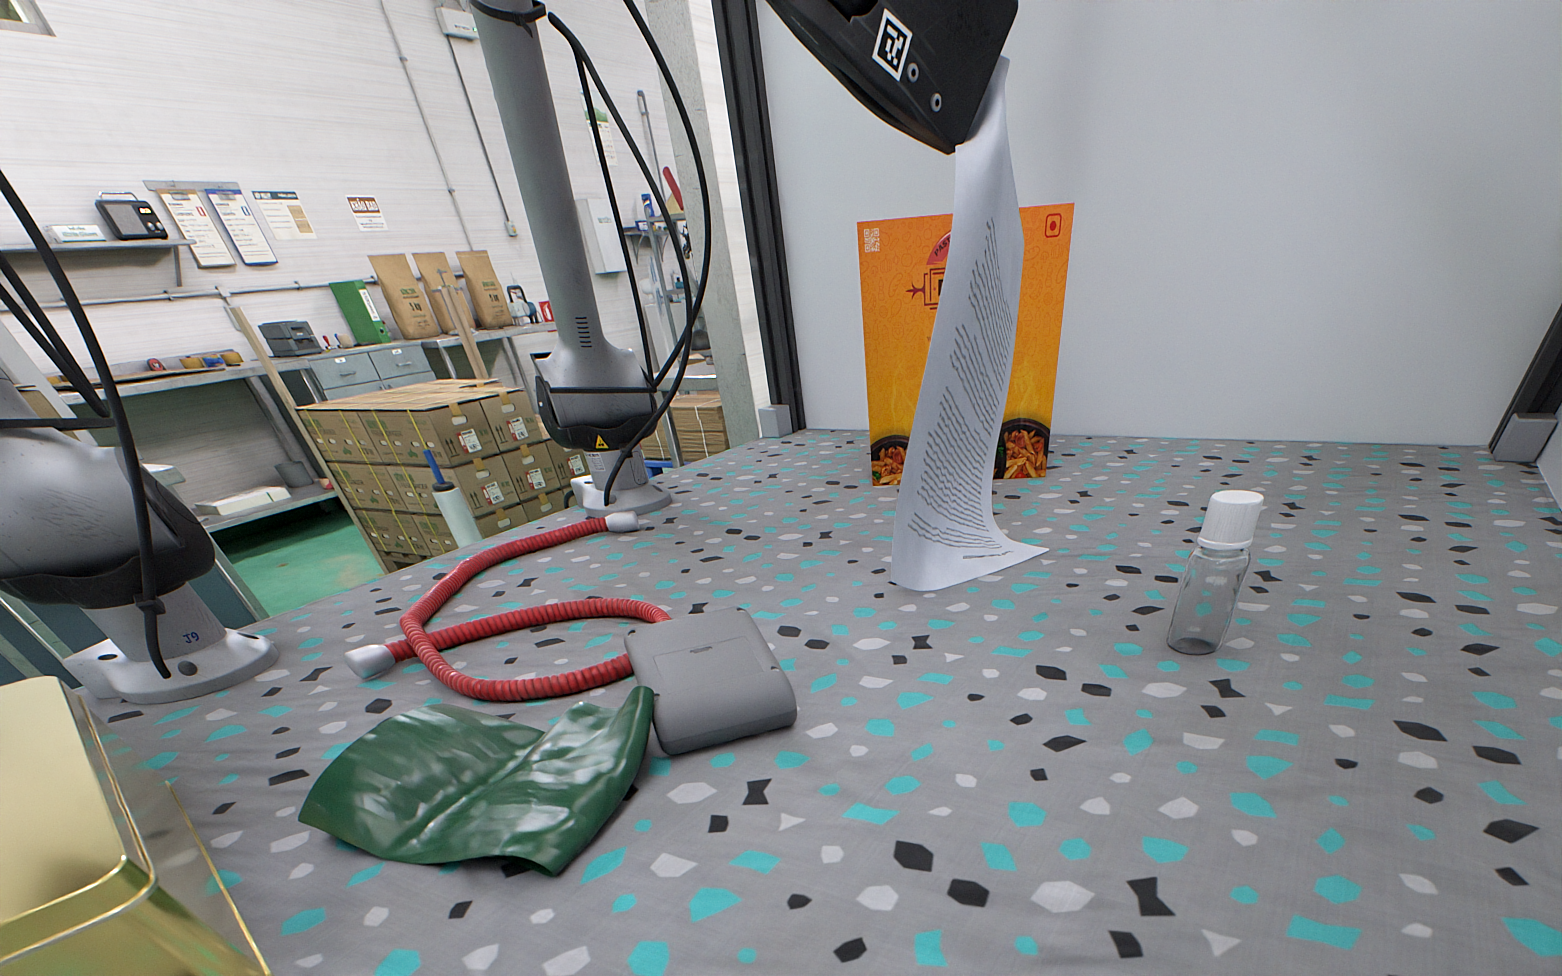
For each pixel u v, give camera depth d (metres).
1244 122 0.670
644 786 0.361
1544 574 0.488
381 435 3.005
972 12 0.346
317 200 4.405
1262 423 0.818
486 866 0.320
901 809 0.333
